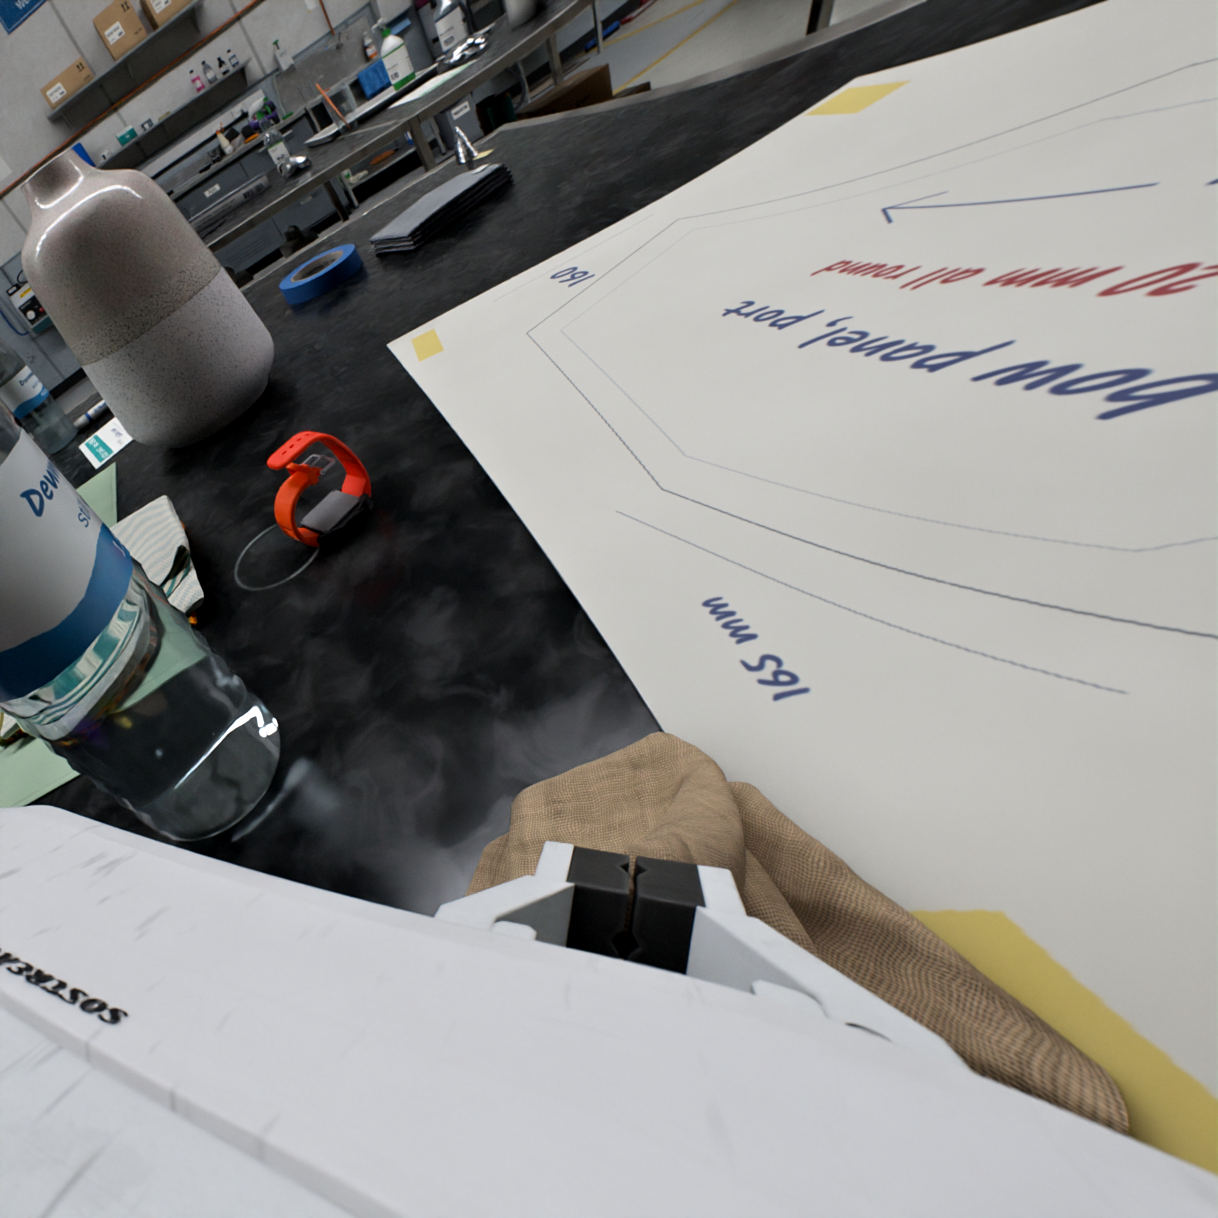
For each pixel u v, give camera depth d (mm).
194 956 64
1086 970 135
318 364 642
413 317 599
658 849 113
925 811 160
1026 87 341
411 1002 56
